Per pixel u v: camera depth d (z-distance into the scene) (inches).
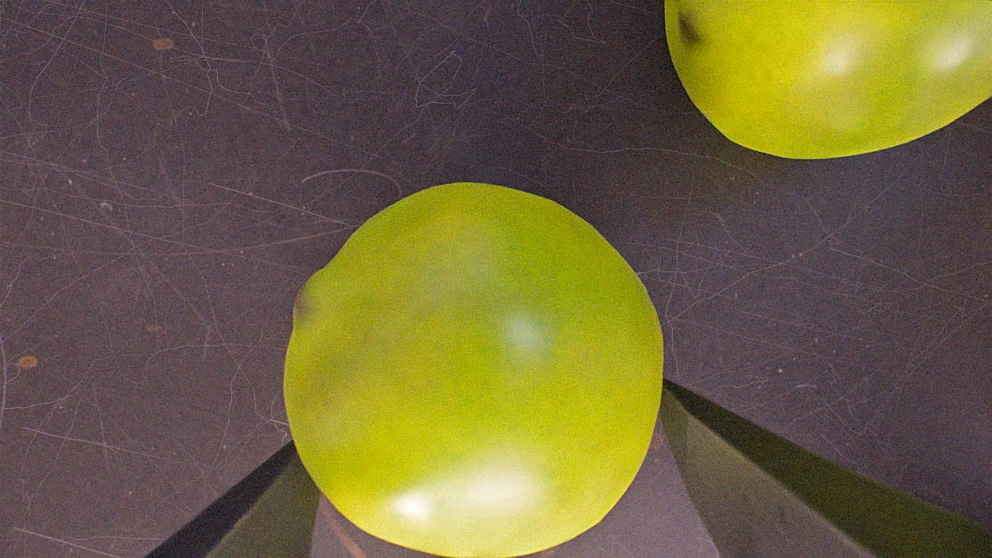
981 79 3.43
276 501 3.50
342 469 3.07
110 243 5.27
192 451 5.37
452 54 5.35
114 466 5.34
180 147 5.27
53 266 5.25
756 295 5.58
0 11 5.15
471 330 2.86
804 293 5.60
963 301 5.68
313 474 3.33
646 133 5.47
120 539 5.37
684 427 3.82
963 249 5.66
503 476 2.92
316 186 5.34
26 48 5.17
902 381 5.68
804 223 5.58
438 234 3.16
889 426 5.69
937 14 3.09
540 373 2.90
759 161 5.53
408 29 5.33
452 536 3.13
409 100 5.35
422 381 2.84
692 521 5.63
